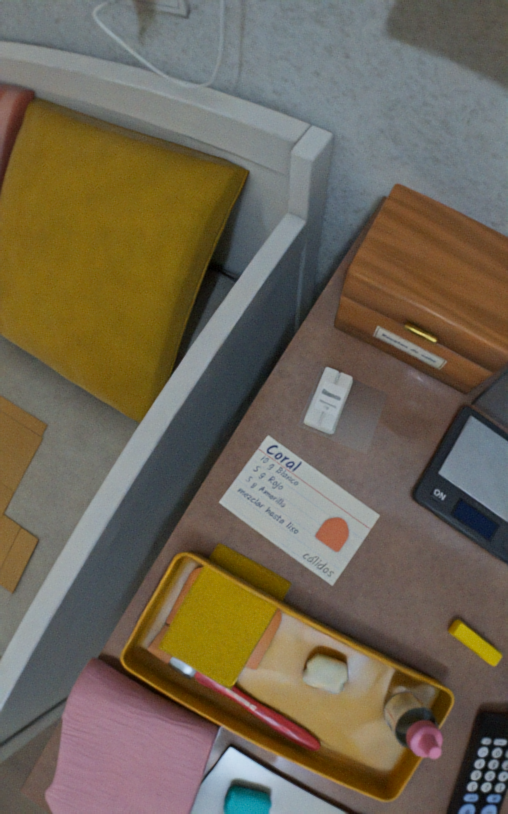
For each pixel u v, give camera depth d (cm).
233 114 44.8
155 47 45.0
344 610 38.8
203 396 52.9
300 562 39.8
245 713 36.4
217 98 45.5
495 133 35.0
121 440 72.5
